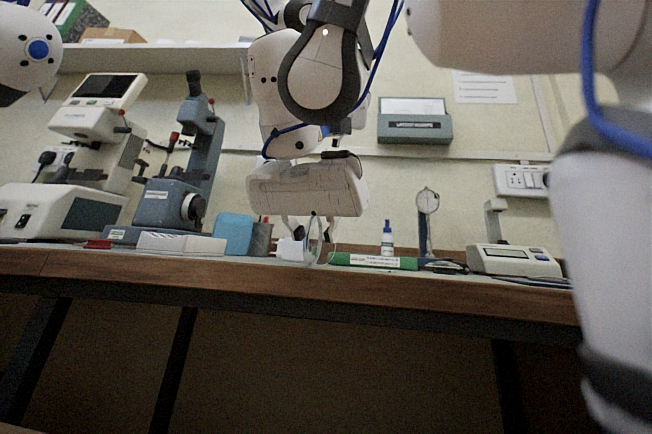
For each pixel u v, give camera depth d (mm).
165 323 890
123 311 915
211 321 882
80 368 862
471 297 403
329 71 356
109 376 847
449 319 422
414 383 780
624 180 136
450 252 897
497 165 974
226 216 791
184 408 800
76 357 875
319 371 807
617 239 133
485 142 1056
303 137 462
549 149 1013
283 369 816
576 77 1093
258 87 464
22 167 1175
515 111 1099
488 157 1016
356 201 445
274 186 505
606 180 141
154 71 1305
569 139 173
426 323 422
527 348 638
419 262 731
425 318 425
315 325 854
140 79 1021
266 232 874
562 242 165
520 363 672
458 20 200
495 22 193
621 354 126
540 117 1073
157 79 1317
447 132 1011
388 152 1056
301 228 512
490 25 195
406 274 475
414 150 1051
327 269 446
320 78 355
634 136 114
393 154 1051
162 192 774
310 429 759
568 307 390
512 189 936
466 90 1155
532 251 703
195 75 912
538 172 952
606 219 138
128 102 971
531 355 622
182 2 1532
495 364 717
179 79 1306
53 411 825
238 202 1036
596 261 139
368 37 416
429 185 1006
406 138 1030
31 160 1186
